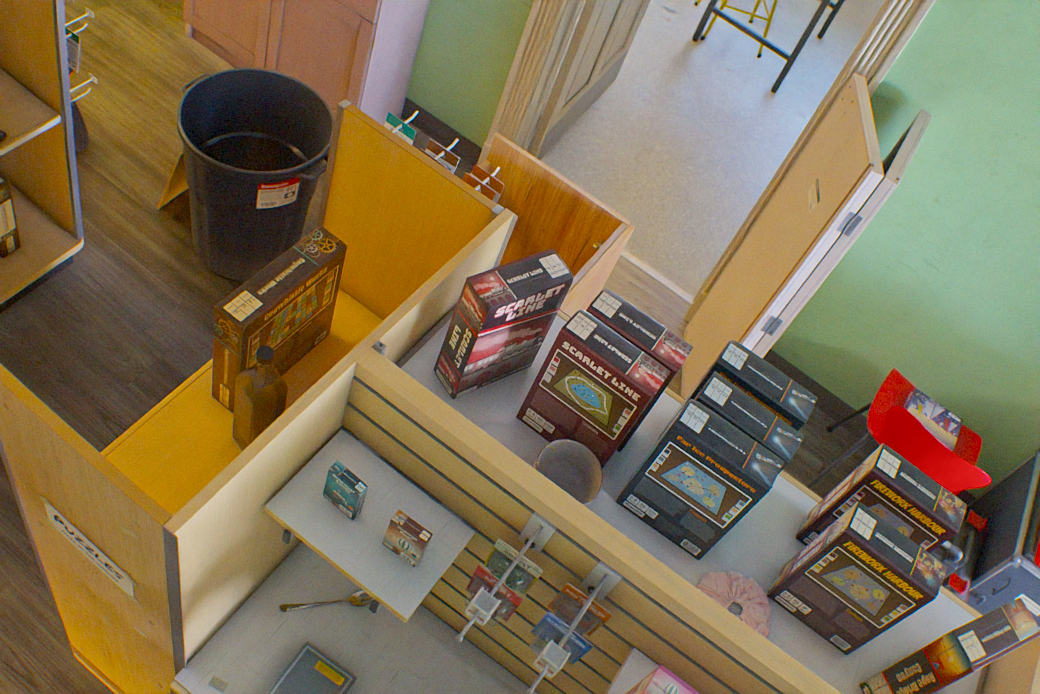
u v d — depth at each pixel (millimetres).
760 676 1368
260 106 3037
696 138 4399
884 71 2664
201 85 2841
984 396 3149
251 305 1682
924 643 1627
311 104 2976
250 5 3451
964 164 2721
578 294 2443
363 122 1784
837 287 3229
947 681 1359
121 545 1375
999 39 2451
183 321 2974
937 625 1659
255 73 2943
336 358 2027
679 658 1457
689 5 5162
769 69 5002
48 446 1292
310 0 3274
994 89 2540
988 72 2522
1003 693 1529
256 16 3470
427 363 1673
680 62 4764
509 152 2702
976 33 2478
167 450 1782
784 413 1515
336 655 1729
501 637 1744
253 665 1671
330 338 2053
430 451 1487
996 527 3059
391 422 1500
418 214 1855
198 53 3746
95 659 2109
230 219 2858
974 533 2981
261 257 3045
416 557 1453
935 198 2837
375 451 1591
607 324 1505
